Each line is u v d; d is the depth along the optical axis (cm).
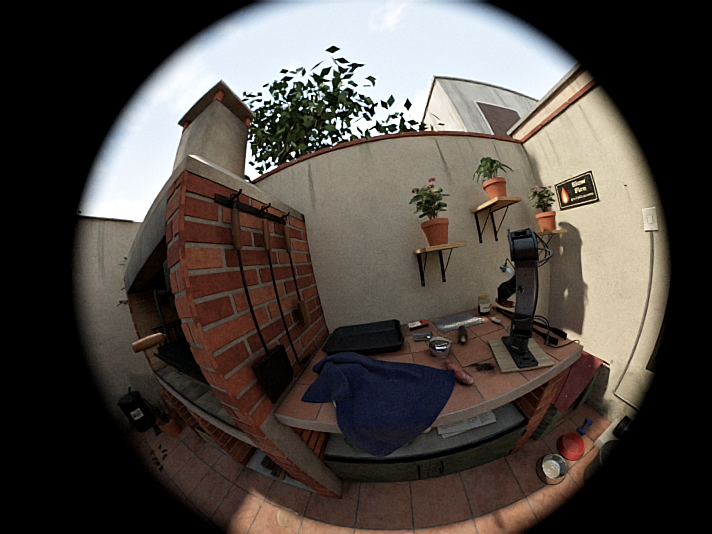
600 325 32.4
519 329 35.2
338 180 81.2
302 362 51.9
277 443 27.2
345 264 87.0
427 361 50.0
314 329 75.7
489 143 68.2
